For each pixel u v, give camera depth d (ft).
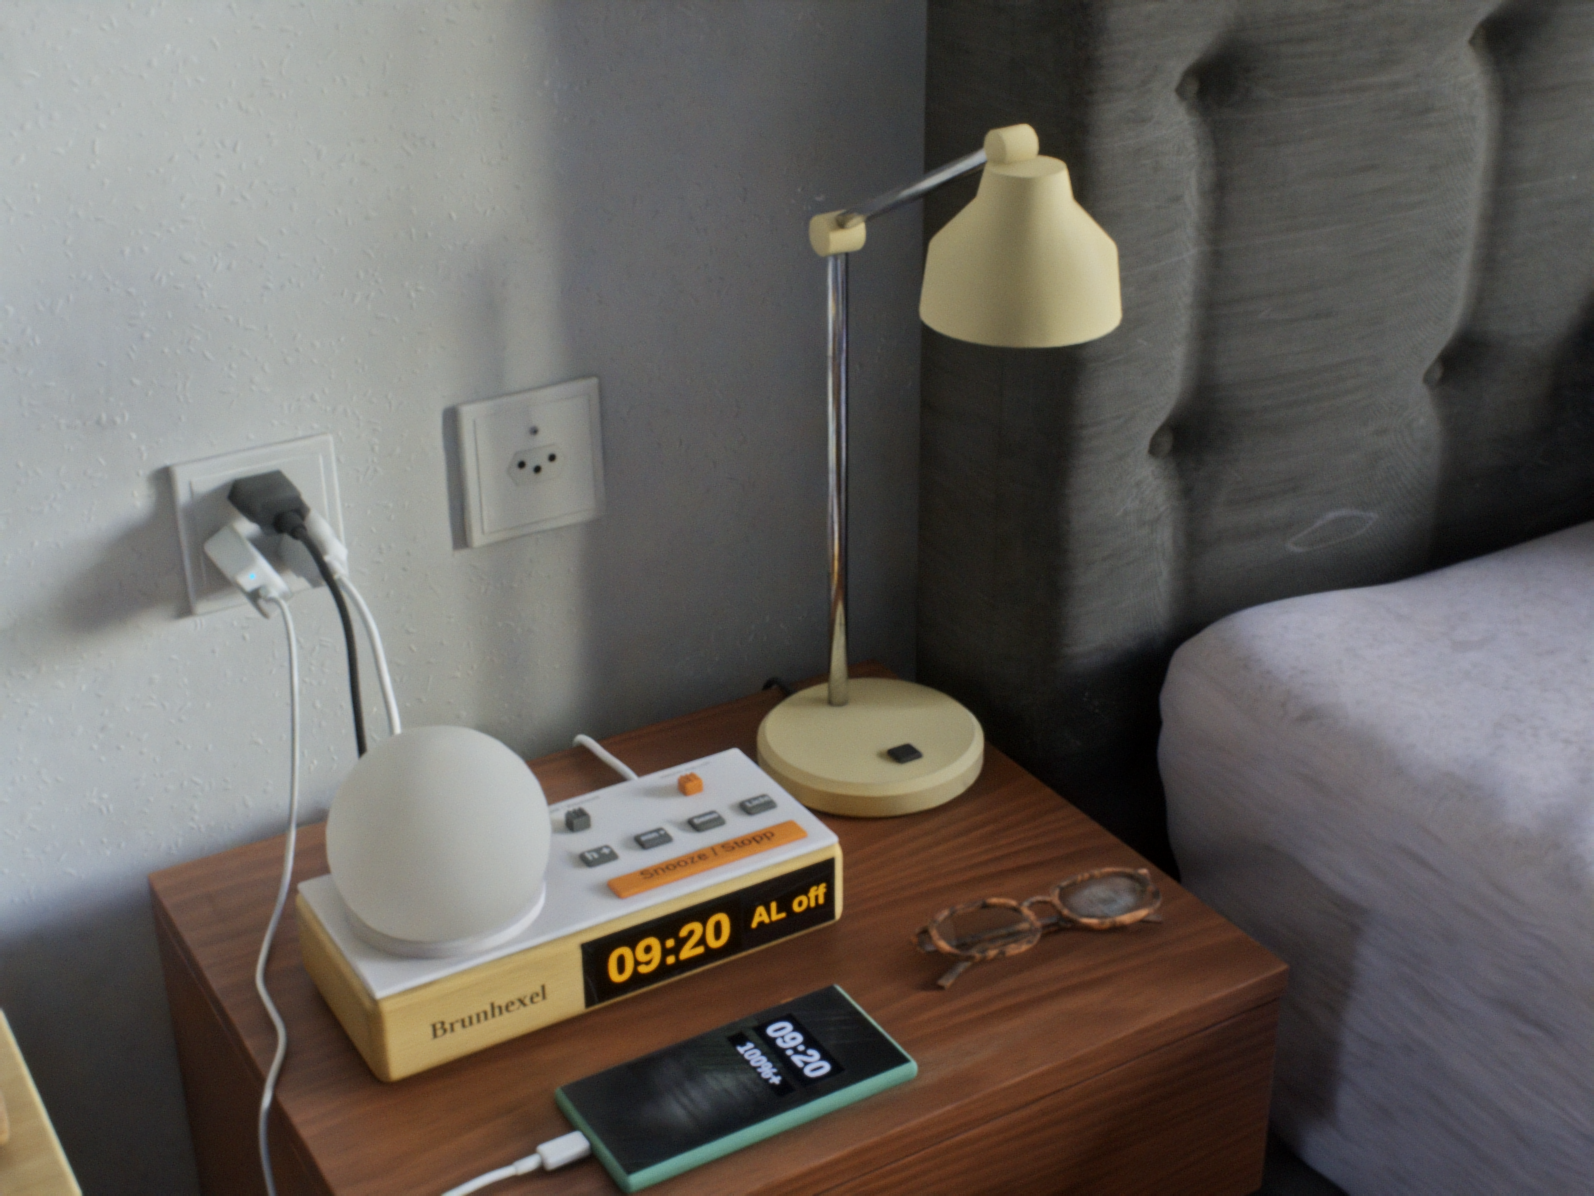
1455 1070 3.625
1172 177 3.781
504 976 3.238
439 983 3.190
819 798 3.887
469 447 3.941
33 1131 1.918
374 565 3.961
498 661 4.183
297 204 3.624
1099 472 3.962
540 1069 3.264
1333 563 4.369
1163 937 3.552
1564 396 4.563
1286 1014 3.949
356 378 3.801
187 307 3.593
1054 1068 3.268
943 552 4.231
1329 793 3.747
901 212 4.274
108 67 3.381
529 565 4.136
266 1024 3.369
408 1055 3.201
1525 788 3.568
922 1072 3.248
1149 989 3.426
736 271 4.126
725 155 4.017
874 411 4.429
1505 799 3.553
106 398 3.581
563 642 4.245
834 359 3.799
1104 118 3.646
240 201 3.572
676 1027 3.351
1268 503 4.211
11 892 3.833
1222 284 3.952
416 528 3.978
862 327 4.332
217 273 3.598
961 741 3.993
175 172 3.498
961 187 3.878
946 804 3.927
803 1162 3.072
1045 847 3.796
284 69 3.526
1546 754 3.649
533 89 3.767
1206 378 4.040
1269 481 4.192
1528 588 4.234
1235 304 3.981
